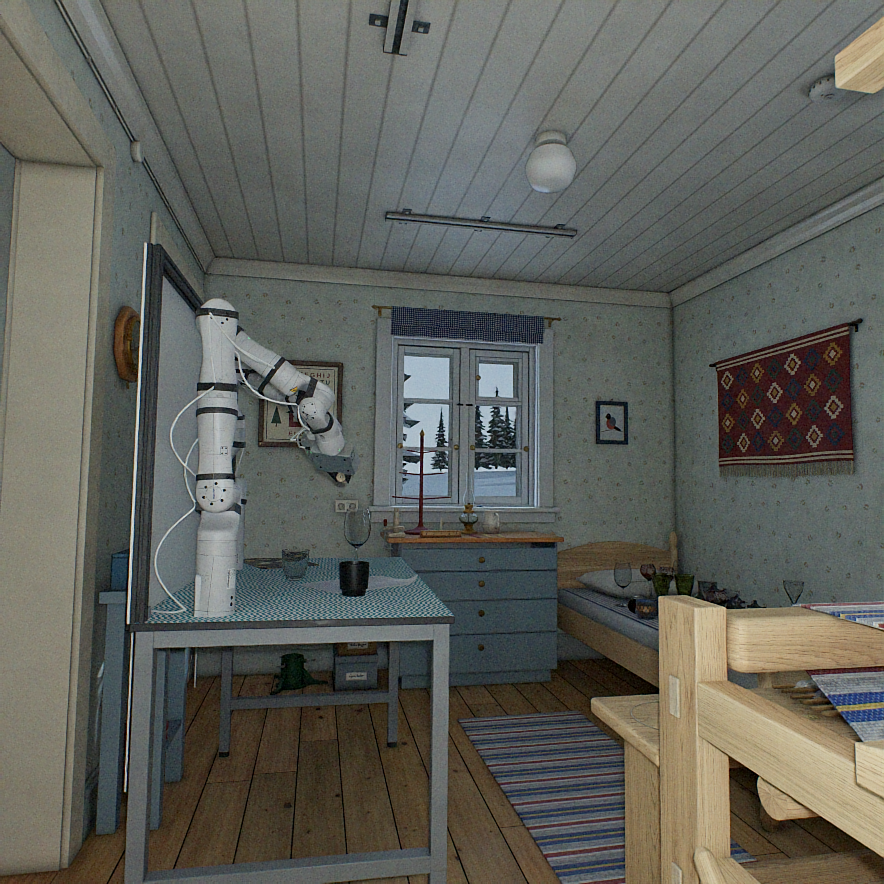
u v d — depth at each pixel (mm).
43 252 1850
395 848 1880
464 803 2150
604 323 4157
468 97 2113
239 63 1956
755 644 956
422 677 3370
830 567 2899
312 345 3770
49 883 1696
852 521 2787
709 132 2303
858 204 2768
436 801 1480
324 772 2368
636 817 1359
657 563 4044
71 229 1869
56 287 1851
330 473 1868
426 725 2843
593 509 4056
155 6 1725
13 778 1747
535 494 4003
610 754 2545
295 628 1451
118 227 2116
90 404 1856
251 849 1865
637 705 1398
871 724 958
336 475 1883
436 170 2606
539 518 3963
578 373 4098
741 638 956
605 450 4099
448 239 3337
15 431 1804
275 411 3690
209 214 3063
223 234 3308
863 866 1386
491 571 3445
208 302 1491
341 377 3772
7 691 1758
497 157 2497
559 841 1917
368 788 2248
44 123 1660
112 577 1980
